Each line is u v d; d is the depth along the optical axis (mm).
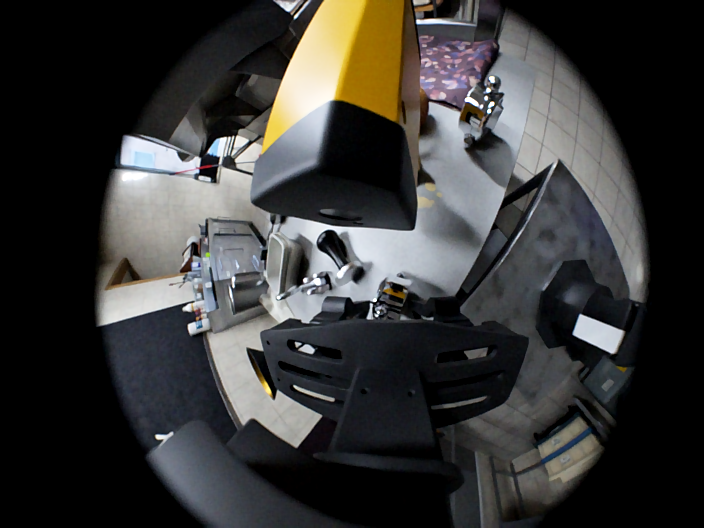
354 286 241
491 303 216
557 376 124
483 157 117
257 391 700
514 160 96
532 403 158
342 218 61
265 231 1738
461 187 142
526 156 389
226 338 826
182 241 903
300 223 283
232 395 543
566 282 114
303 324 71
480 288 225
